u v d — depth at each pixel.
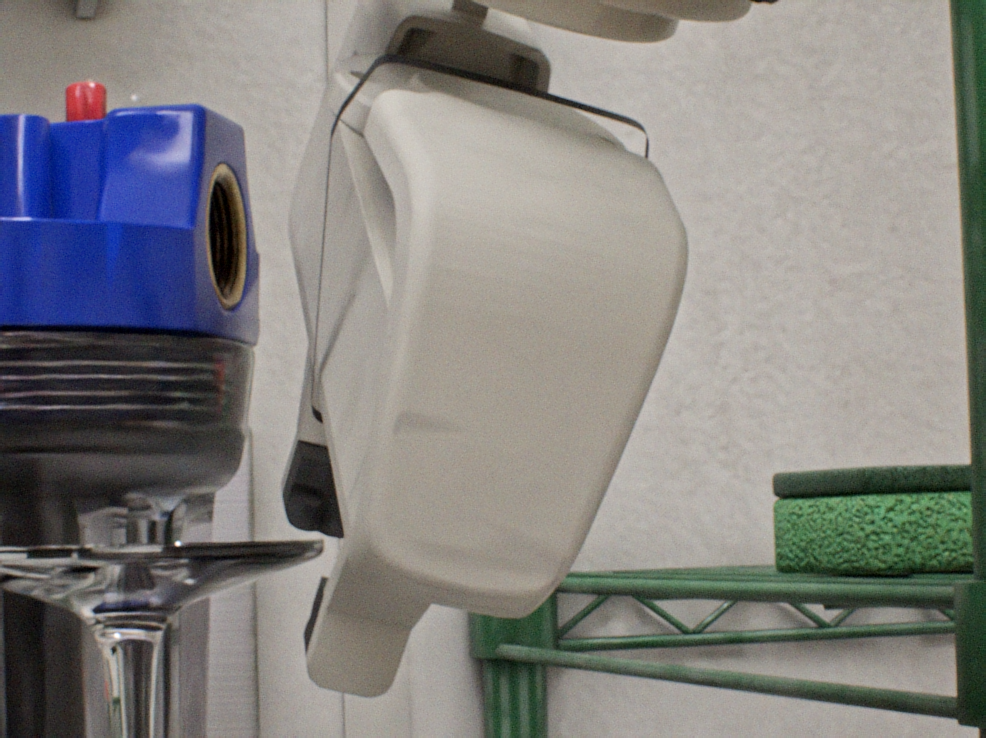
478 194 0.440
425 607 0.506
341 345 0.509
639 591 0.837
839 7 1.092
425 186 0.438
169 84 1.012
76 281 0.509
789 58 1.084
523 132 0.477
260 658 1.005
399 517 0.441
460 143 0.457
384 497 0.440
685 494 1.057
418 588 0.449
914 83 1.099
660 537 1.053
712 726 1.053
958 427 1.093
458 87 0.520
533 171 0.454
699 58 1.073
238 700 0.975
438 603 0.455
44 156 0.537
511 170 0.450
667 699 1.048
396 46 0.543
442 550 0.444
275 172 1.021
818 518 0.789
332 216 0.557
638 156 0.489
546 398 0.439
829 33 1.090
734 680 0.753
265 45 1.024
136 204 0.535
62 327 0.512
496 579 0.448
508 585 0.448
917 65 1.100
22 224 0.504
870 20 1.096
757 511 1.065
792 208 1.079
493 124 0.477
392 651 0.514
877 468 0.764
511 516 0.444
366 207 0.527
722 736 1.054
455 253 0.434
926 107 1.100
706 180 1.070
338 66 0.517
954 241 1.099
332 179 0.569
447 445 0.438
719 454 1.062
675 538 1.054
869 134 1.092
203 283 0.535
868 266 1.087
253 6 1.023
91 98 0.559
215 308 0.543
